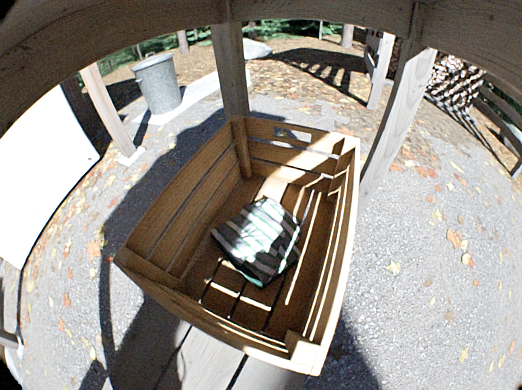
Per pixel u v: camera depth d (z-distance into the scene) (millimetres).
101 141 1310
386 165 459
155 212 258
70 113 703
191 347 269
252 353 134
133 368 207
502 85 853
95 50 130
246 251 359
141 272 216
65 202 819
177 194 301
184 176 308
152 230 258
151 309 314
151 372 213
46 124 544
